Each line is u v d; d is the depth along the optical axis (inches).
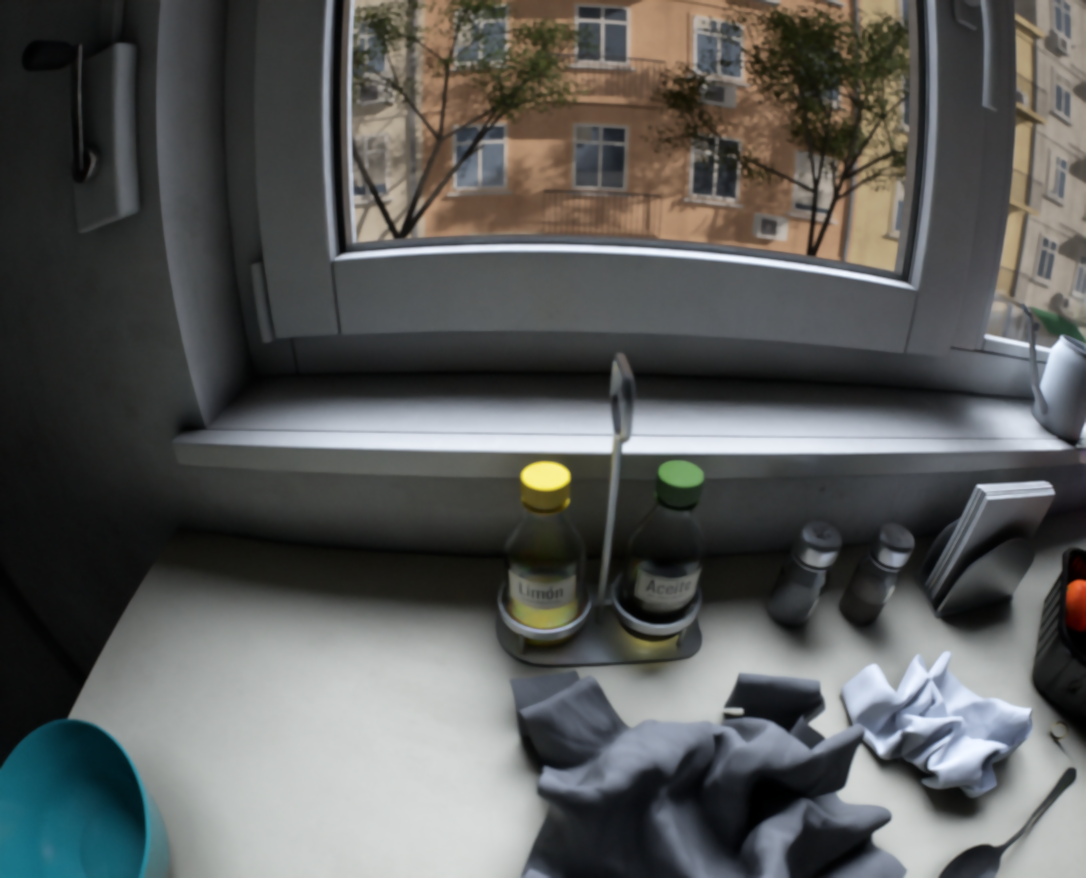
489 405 16.79
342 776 10.35
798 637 14.47
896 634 13.94
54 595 22.80
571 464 14.78
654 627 13.70
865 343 17.08
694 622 15.21
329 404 16.79
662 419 16.19
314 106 12.92
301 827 8.76
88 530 18.61
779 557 17.67
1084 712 8.09
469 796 10.33
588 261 15.93
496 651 14.45
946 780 8.05
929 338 16.81
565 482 12.26
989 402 18.28
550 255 15.83
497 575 17.14
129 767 7.18
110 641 12.15
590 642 14.67
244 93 12.90
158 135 10.17
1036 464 15.07
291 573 16.51
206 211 13.86
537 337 18.08
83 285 12.26
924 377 18.56
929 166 13.60
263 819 8.66
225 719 11.04
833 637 14.28
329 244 15.51
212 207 14.17
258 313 16.50
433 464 14.80
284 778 9.91
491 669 13.88
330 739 11.27
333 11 11.65
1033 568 15.21
